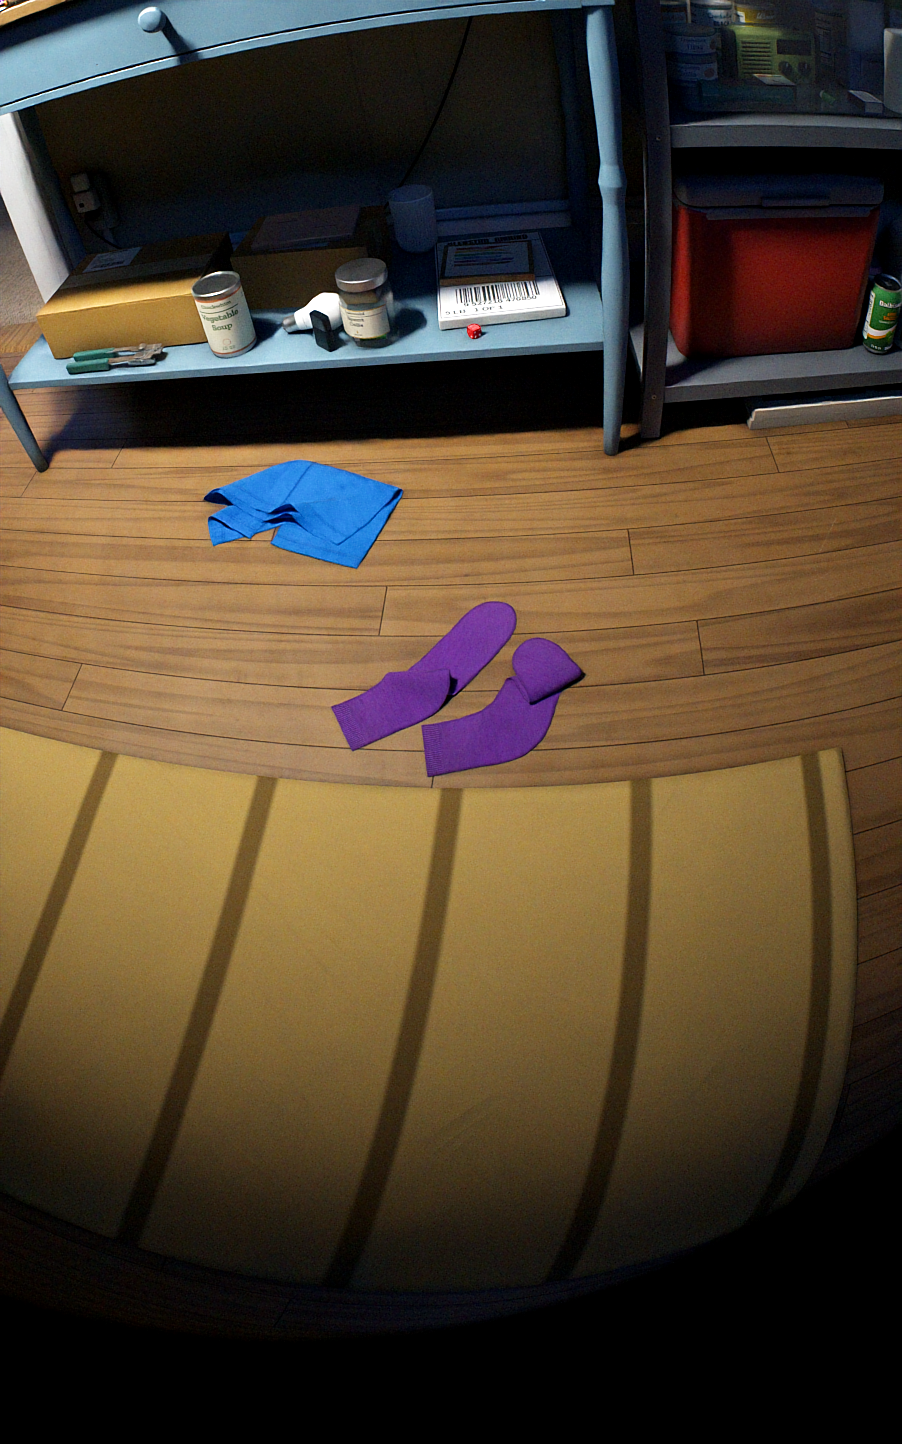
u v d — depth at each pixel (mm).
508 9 715
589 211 1226
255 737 809
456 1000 481
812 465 902
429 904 580
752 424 996
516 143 1248
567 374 1234
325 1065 444
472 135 1259
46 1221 251
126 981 549
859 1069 212
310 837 675
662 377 984
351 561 1010
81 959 574
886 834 440
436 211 1353
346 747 772
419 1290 151
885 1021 248
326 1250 230
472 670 817
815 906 416
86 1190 302
